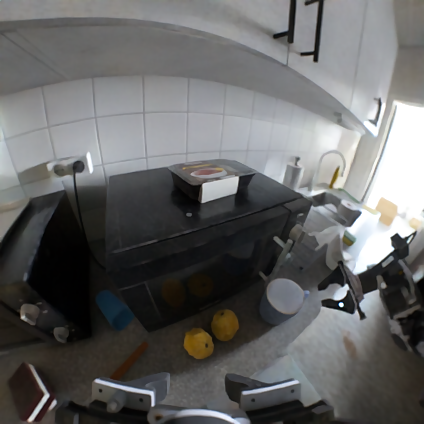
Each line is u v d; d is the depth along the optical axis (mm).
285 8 156
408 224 2540
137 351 263
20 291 133
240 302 408
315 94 383
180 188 357
